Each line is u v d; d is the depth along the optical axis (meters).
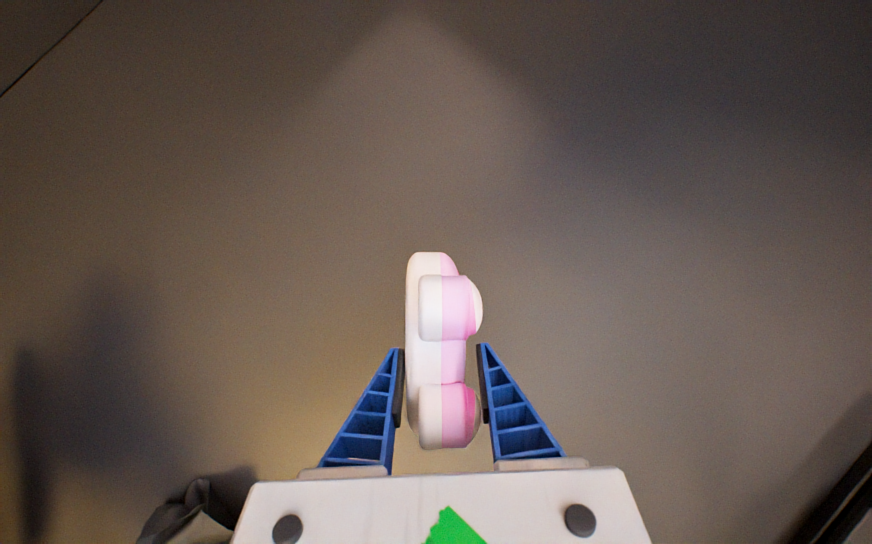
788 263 0.381
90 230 0.431
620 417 0.370
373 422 0.142
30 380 0.412
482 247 0.402
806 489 0.352
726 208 0.392
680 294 0.383
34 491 0.395
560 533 0.081
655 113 0.410
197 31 0.459
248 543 0.085
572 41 0.427
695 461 0.361
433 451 0.377
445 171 0.415
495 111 0.421
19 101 0.460
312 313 0.403
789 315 0.374
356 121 0.430
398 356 0.164
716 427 0.364
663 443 0.365
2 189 0.445
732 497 0.355
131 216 0.431
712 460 0.360
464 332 0.146
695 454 0.362
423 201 0.412
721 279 0.382
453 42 0.436
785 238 0.384
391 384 0.151
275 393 0.394
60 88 0.459
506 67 0.428
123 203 0.434
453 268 0.168
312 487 0.094
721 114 0.405
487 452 0.373
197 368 0.402
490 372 0.153
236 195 0.426
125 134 0.445
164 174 0.435
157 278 0.419
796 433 0.359
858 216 0.383
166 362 0.405
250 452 0.387
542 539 0.081
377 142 0.425
